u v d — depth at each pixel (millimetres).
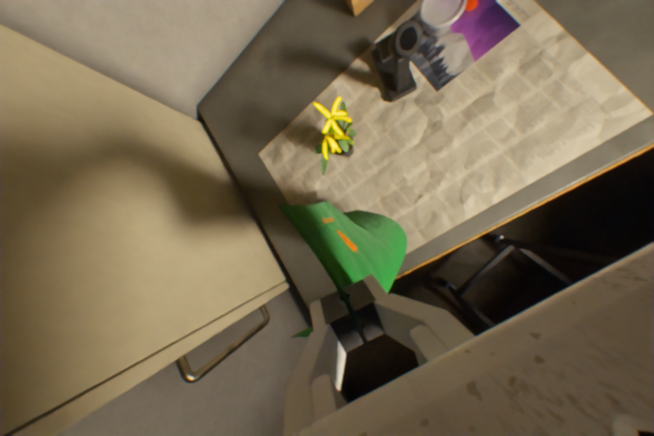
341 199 411
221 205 447
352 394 1323
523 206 315
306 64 430
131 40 374
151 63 417
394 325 71
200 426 648
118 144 325
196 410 662
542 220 1000
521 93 310
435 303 1172
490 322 916
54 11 306
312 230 102
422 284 1192
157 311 245
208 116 526
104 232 246
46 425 152
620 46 275
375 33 381
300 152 439
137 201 299
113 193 279
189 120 528
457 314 1136
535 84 305
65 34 329
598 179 929
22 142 230
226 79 503
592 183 936
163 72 441
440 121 348
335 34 406
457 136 340
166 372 653
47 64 303
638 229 892
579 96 289
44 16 305
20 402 148
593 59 283
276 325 1137
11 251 182
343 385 1300
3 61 259
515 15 310
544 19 299
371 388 1313
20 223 195
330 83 413
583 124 288
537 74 303
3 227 185
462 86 336
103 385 183
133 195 300
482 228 334
